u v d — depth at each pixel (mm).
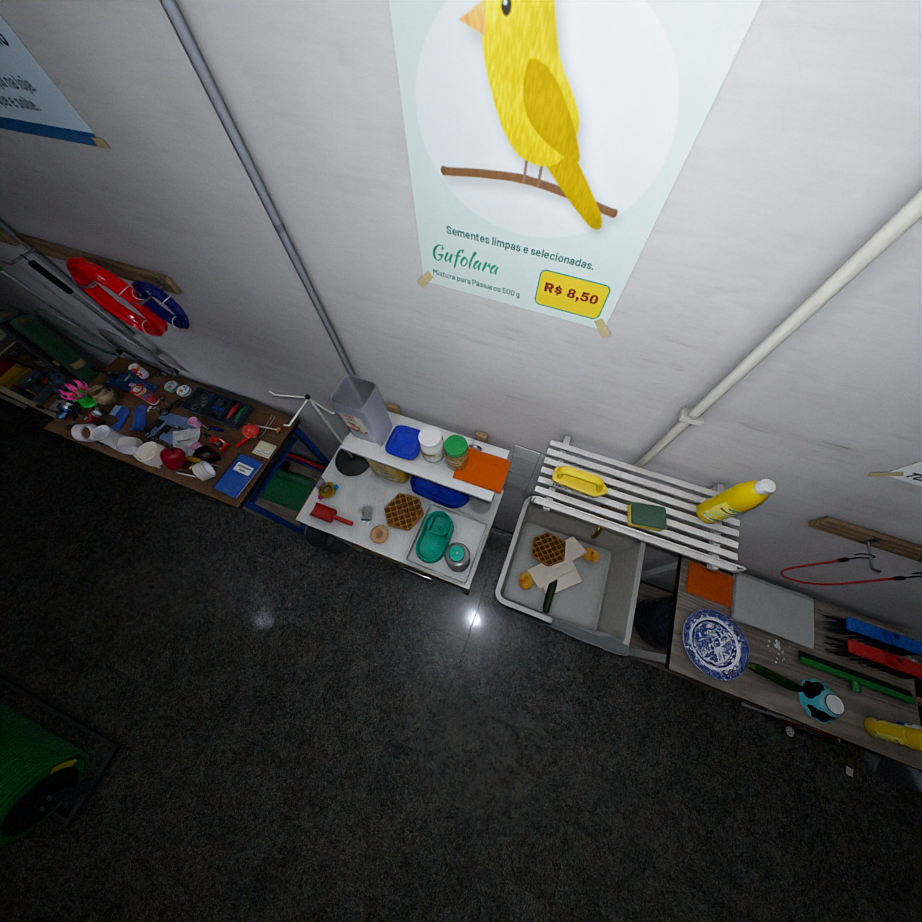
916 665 1242
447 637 2145
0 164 934
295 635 2160
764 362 637
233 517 2489
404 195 610
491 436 1262
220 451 1739
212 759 1905
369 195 633
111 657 2122
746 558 1374
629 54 382
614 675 2049
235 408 1818
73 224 1055
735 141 410
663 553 1653
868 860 1705
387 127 528
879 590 1212
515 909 1650
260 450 1735
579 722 1955
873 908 1637
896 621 1378
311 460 2591
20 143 839
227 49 516
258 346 1312
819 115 372
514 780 1851
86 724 1980
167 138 682
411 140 530
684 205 480
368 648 2125
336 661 2098
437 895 1673
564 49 396
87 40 576
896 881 1674
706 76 376
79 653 2133
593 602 1652
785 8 325
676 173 453
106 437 1650
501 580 1441
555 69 412
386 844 1752
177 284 1137
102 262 1155
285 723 1970
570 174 495
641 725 1945
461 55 430
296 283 918
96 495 2575
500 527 2322
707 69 371
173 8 483
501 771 1868
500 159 510
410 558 1501
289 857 1736
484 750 1907
